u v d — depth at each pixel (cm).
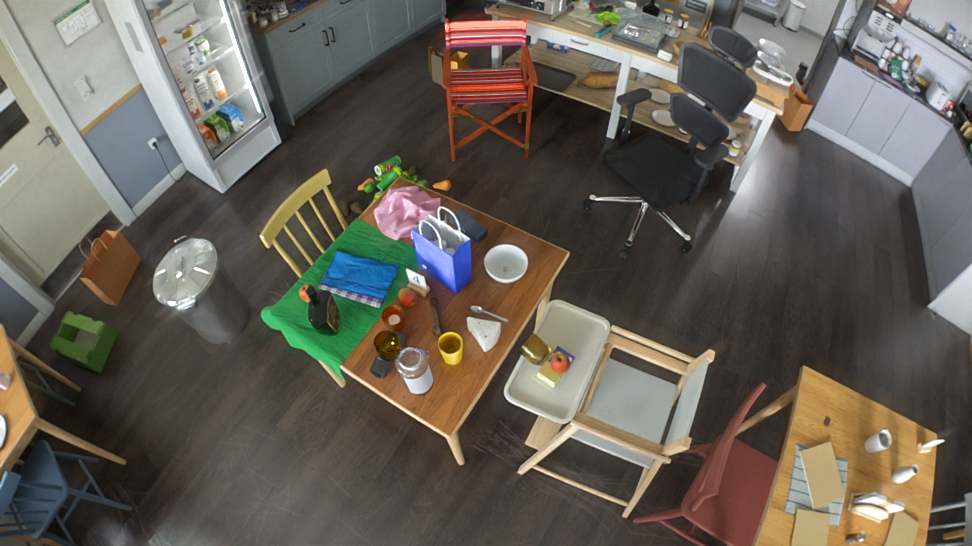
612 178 296.7
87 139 212.3
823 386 131.8
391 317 146.2
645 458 138.9
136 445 178.5
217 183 274.4
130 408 190.4
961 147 227.3
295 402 202.6
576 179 295.1
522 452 192.5
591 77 313.9
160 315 227.4
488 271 153.2
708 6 347.2
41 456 126.2
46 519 109.7
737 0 365.4
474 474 186.1
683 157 235.9
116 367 204.1
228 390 203.4
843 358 215.1
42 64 159.2
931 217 258.5
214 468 178.1
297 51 296.9
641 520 165.3
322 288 154.8
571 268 252.6
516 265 160.8
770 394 205.2
